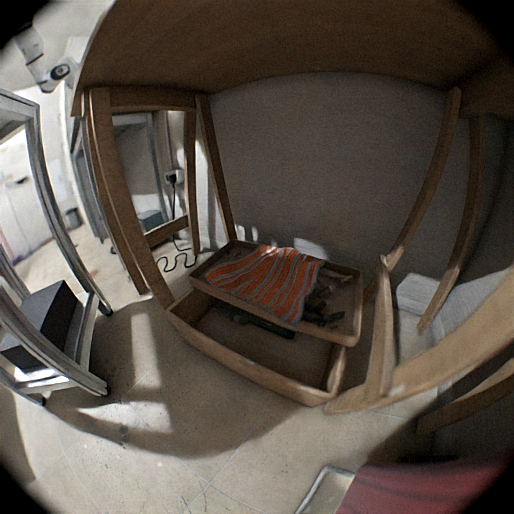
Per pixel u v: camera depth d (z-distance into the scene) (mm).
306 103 362
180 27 93
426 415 168
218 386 364
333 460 181
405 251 424
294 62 241
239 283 477
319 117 371
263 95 401
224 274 485
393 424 210
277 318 358
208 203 784
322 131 392
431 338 380
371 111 286
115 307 570
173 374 380
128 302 601
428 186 245
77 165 714
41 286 618
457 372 68
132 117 536
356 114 314
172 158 753
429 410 193
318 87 316
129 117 523
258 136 496
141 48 113
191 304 478
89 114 197
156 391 329
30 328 122
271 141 486
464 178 211
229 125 519
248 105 443
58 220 293
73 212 1555
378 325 276
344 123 346
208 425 273
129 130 730
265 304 392
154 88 285
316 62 226
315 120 382
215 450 220
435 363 103
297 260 502
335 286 454
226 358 342
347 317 362
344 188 450
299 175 505
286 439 244
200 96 406
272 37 150
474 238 248
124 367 368
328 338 315
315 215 548
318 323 345
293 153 474
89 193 928
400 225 401
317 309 358
